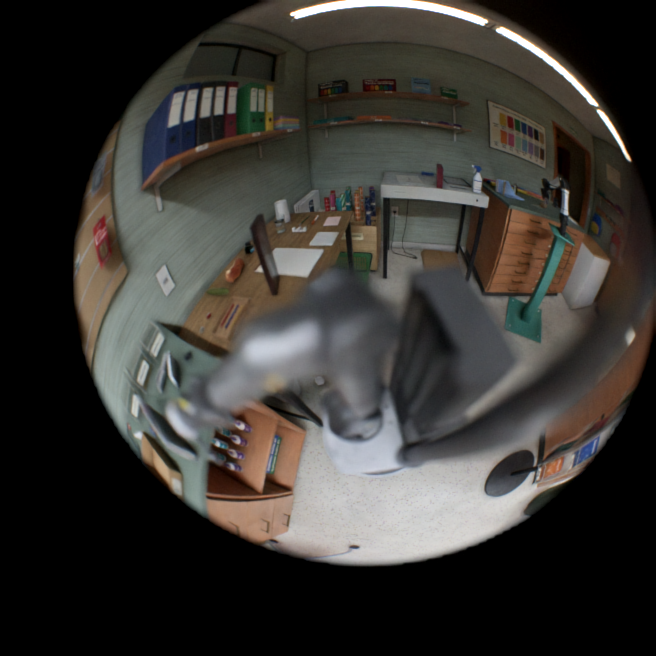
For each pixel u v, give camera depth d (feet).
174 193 1.712
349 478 2.192
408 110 5.053
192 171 1.962
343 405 1.154
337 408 1.145
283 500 1.100
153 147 0.670
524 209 3.836
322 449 2.750
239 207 3.519
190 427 0.419
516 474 1.106
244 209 3.702
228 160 2.788
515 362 0.528
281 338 0.513
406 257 7.728
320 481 2.068
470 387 0.499
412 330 0.943
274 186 4.737
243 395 0.524
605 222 3.511
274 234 4.085
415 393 1.002
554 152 4.152
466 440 0.331
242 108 1.777
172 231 1.854
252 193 3.873
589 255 3.565
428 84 3.785
